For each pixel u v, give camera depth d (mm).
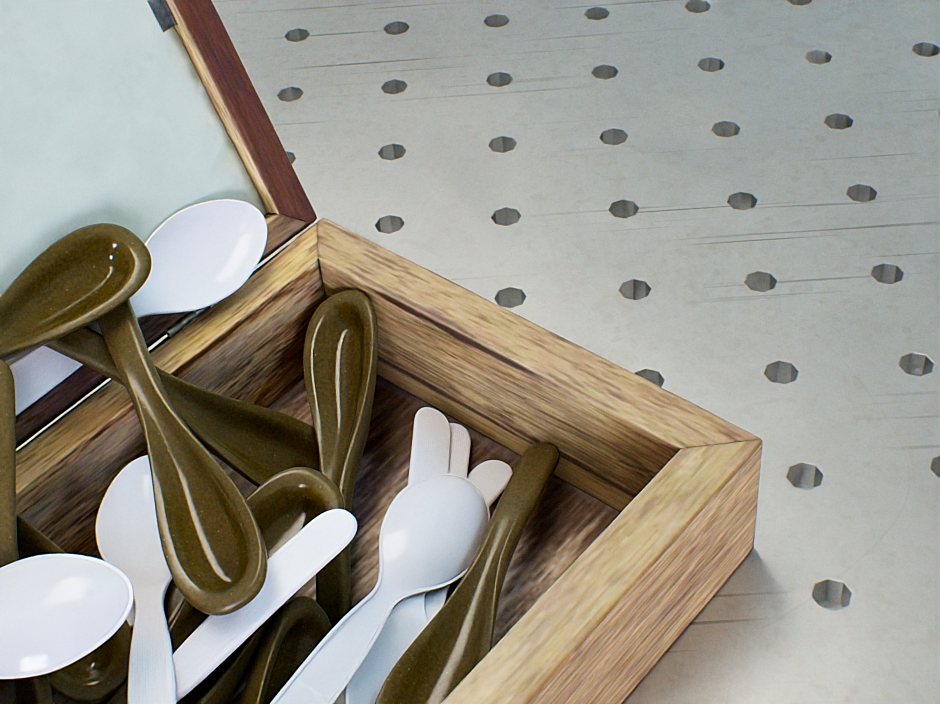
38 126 509
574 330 606
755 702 479
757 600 507
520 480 516
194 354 534
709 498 469
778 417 564
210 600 451
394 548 496
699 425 491
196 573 460
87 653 429
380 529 533
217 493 474
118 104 528
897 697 476
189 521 474
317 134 714
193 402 525
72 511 518
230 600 449
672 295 616
